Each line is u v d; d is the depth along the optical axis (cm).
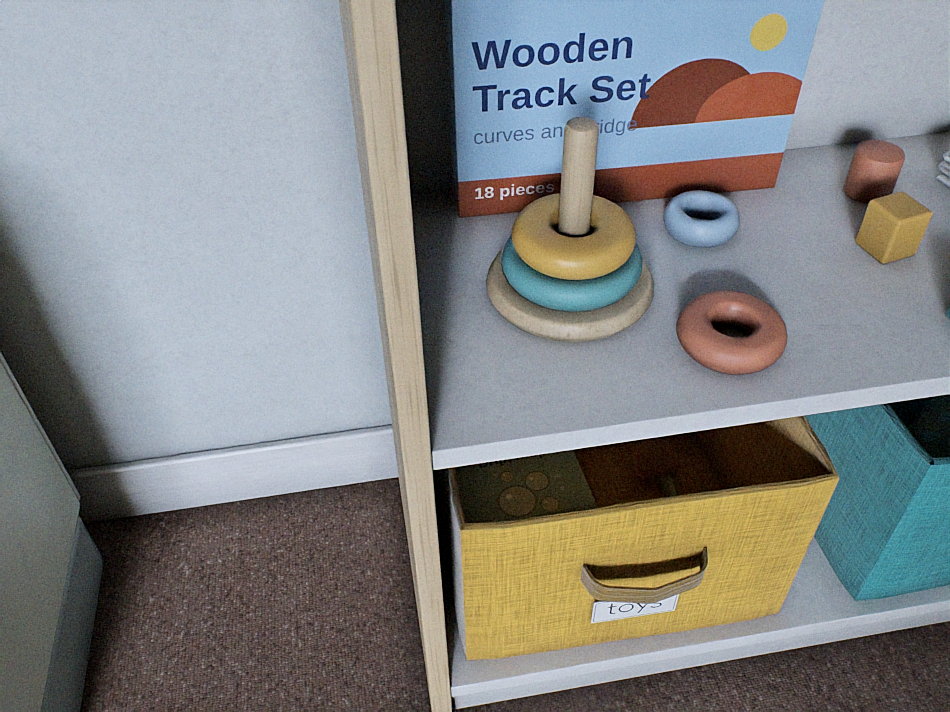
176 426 90.9
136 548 95.0
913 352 57.6
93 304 78.4
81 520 89.7
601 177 69.1
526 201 69.8
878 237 63.9
